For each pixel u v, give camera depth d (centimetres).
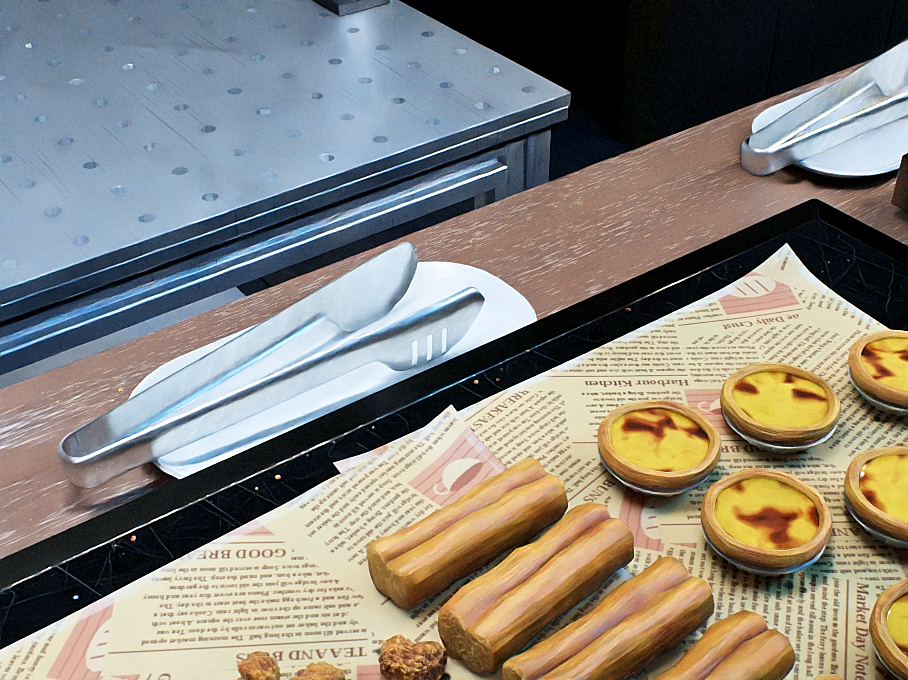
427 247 82.3
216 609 51.8
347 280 72.4
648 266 80.4
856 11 288.0
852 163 89.9
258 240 97.6
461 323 70.5
